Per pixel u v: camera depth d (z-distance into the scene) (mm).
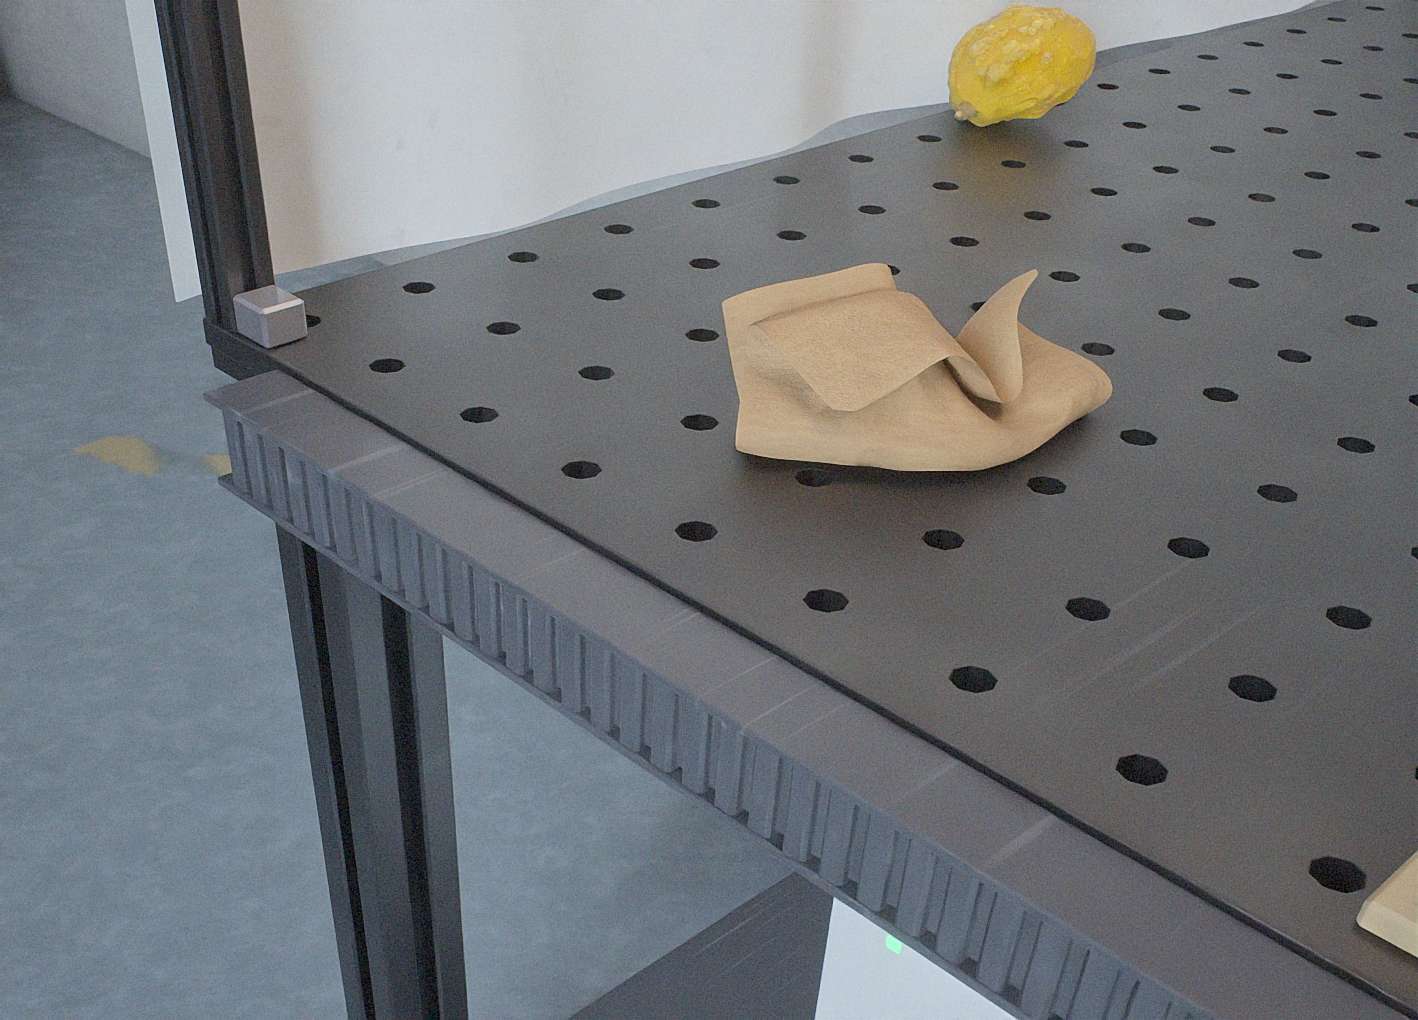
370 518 516
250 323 582
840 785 395
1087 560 482
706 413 553
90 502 1985
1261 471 532
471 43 635
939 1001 835
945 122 842
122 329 2408
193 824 1504
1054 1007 379
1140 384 585
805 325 517
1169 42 1545
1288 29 1035
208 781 1556
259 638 1757
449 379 568
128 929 1390
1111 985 358
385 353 584
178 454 2094
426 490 508
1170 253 696
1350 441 557
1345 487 525
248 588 1838
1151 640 447
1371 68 962
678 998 1068
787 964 1097
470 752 1606
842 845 407
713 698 422
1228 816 386
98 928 1389
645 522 491
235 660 1722
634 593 463
